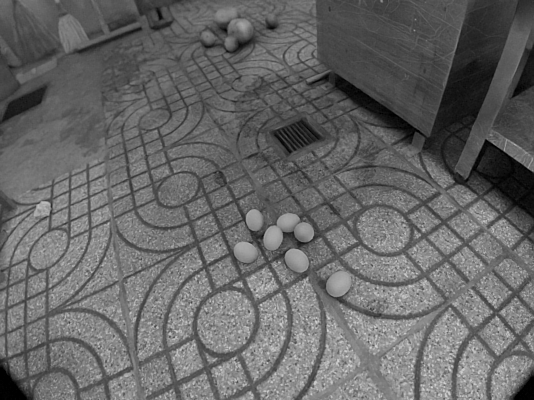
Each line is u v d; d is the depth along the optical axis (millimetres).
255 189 790
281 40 1432
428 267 583
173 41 1624
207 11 1927
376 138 866
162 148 965
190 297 607
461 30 520
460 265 574
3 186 948
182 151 941
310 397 458
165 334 559
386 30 695
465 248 597
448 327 498
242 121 1011
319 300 571
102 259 696
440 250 604
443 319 510
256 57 1336
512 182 691
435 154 793
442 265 581
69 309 612
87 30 1992
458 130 845
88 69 1546
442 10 535
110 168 931
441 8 535
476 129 603
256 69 1256
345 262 618
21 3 1580
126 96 1251
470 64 605
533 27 417
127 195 837
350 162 814
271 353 515
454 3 504
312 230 640
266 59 1309
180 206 783
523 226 606
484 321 492
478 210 654
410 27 626
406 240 632
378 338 507
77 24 1733
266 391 472
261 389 475
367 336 513
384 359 482
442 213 664
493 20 549
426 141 796
